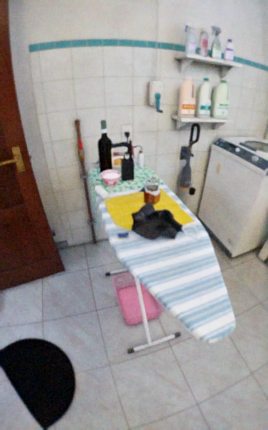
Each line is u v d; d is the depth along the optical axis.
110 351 1.075
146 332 1.092
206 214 1.948
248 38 1.194
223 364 0.974
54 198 1.520
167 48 1.126
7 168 0.987
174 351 1.073
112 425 0.709
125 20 0.957
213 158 1.676
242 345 1.059
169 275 0.543
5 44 0.646
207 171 1.800
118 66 1.120
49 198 1.505
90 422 0.714
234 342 1.084
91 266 1.643
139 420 0.737
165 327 1.210
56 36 0.903
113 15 0.919
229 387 0.850
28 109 1.102
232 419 0.687
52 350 1.043
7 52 0.673
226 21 1.081
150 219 0.717
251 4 1.006
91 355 1.048
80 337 1.141
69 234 1.755
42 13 0.789
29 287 1.434
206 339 0.394
